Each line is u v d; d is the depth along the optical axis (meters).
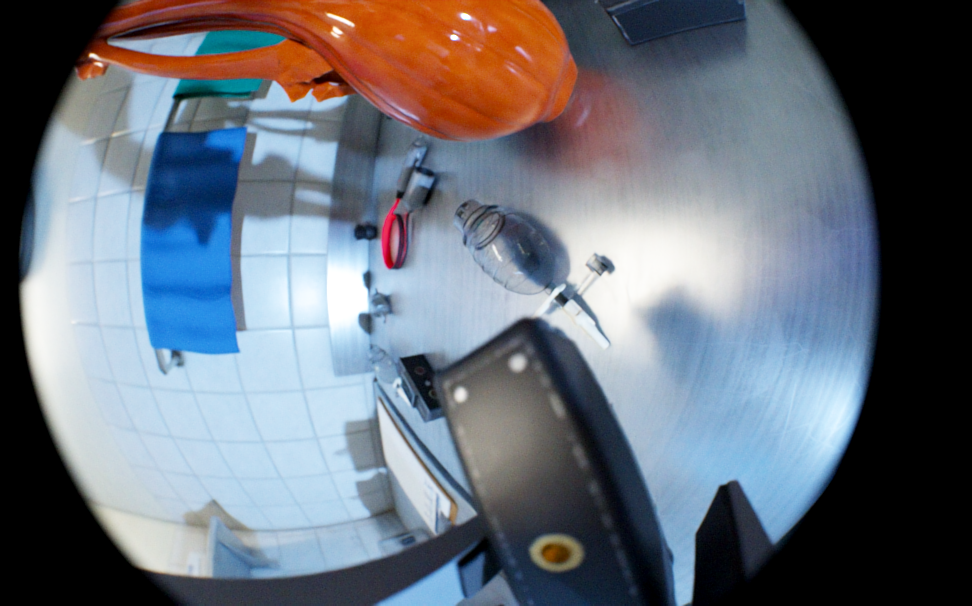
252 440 0.347
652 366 0.078
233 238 0.338
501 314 0.168
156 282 0.185
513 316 0.158
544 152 0.130
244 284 0.359
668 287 0.075
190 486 0.182
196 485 0.198
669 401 0.067
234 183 0.269
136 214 0.171
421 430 0.293
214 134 0.217
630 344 0.090
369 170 0.465
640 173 0.082
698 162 0.055
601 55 0.079
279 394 0.401
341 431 0.484
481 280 0.186
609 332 0.100
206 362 0.301
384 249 0.361
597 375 0.104
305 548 0.295
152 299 0.172
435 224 0.245
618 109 0.083
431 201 0.252
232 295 0.344
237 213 0.337
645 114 0.072
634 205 0.087
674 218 0.071
